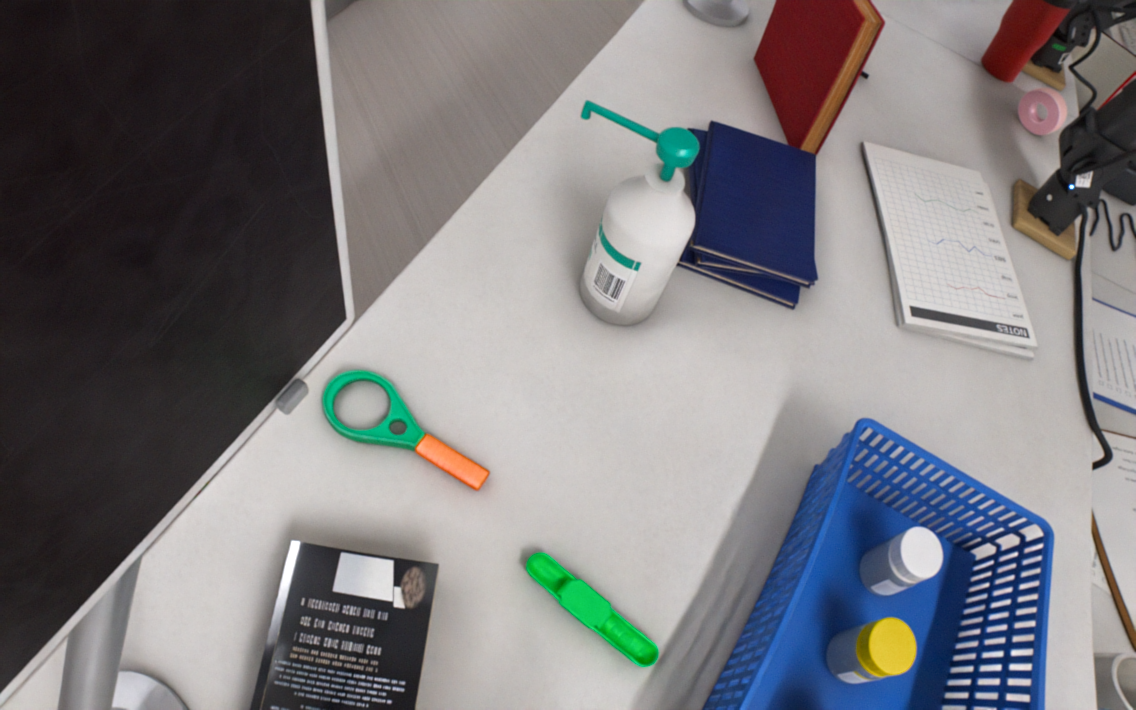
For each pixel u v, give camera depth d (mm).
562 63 2528
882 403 585
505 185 745
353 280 1938
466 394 599
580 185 747
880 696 422
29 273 116
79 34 102
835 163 779
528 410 590
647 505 537
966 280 658
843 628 459
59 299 125
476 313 649
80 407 145
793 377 606
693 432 575
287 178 173
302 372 239
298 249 194
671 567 504
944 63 929
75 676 328
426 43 2585
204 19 123
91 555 175
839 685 431
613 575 502
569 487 548
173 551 509
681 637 469
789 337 632
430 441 558
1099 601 662
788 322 643
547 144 784
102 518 172
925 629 450
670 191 527
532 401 595
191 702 438
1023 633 386
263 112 152
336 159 190
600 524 528
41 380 130
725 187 706
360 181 2160
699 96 843
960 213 719
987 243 691
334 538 521
